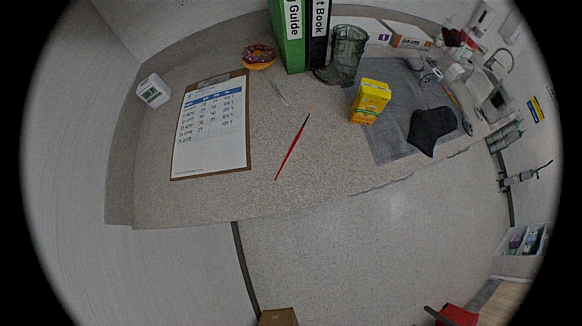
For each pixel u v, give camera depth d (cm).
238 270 89.7
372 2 39.5
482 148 114.5
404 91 36.4
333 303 88.8
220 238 84.2
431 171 114.9
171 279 36.6
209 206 30.2
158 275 32.0
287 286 96.6
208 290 52.8
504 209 81.0
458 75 33.5
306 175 31.0
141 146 37.0
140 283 23.5
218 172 32.0
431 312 59.5
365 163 30.9
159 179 32.9
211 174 32.0
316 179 30.7
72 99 12.1
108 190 23.0
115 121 30.0
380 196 113.4
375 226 106.4
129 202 29.7
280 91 38.1
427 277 83.8
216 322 44.2
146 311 19.2
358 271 96.2
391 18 43.3
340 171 30.8
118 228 24.8
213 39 43.7
